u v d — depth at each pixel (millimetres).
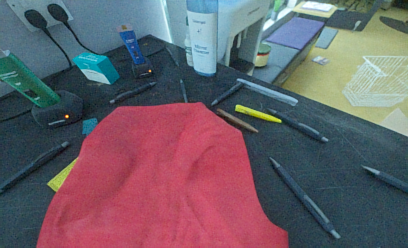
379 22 2682
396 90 1627
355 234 220
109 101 405
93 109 388
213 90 423
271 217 234
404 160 285
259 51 1061
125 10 559
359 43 2255
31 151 318
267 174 274
